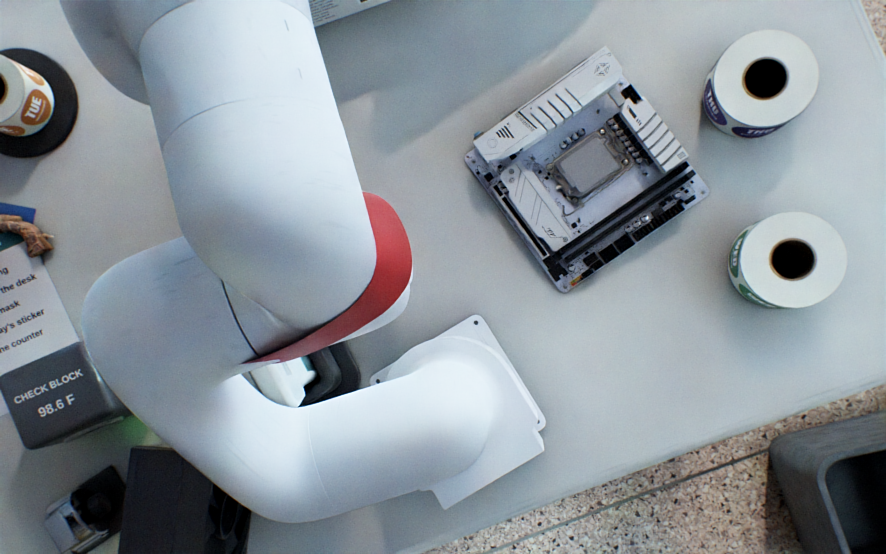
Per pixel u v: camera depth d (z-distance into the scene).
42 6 0.933
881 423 1.403
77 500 0.862
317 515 0.619
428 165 0.891
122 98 0.922
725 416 0.855
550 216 0.863
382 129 0.897
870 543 1.542
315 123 0.377
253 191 0.355
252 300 0.440
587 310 0.871
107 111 0.923
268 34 0.382
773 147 0.861
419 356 0.808
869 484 1.547
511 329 0.877
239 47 0.375
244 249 0.362
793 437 1.482
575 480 0.865
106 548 0.904
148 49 0.390
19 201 0.927
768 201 0.859
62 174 0.924
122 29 0.416
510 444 0.797
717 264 0.861
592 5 0.882
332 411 0.618
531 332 0.875
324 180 0.367
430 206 0.889
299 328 0.442
